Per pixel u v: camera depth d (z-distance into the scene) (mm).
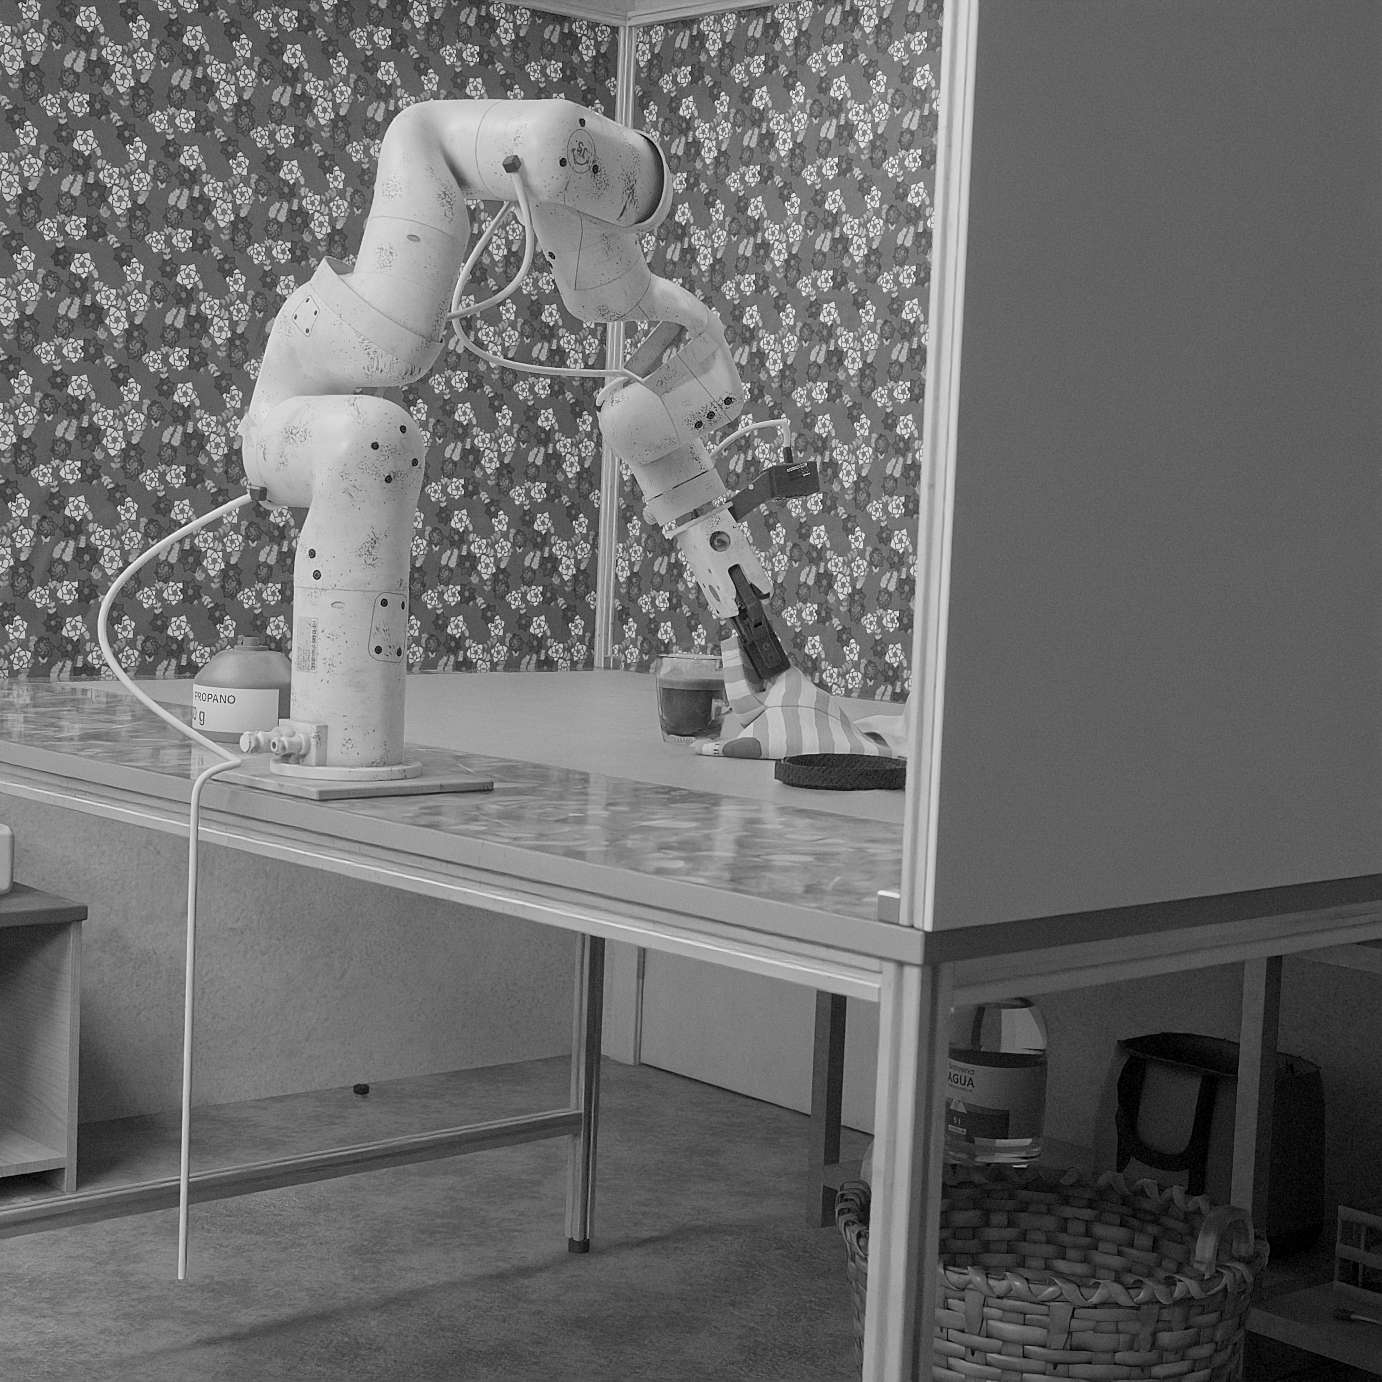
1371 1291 3283
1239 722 1671
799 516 3372
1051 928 1562
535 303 3533
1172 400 1591
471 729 2606
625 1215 3900
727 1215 3924
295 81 3233
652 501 2460
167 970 4398
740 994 4704
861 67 3270
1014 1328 2624
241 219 3196
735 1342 3331
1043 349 1500
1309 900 1757
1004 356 1476
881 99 3245
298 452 2045
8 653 3027
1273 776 1703
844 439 3307
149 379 3126
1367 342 1736
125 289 3092
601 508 3643
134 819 2167
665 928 1673
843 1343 3345
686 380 2365
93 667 3107
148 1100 4396
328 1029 4629
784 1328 3396
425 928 4752
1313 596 1718
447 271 2067
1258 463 1660
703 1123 4499
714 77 3476
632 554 3624
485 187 2116
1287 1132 3422
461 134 2108
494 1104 4574
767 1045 4649
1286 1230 3443
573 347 3587
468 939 4820
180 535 2080
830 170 3315
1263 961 3228
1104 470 1550
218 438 3201
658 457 2390
